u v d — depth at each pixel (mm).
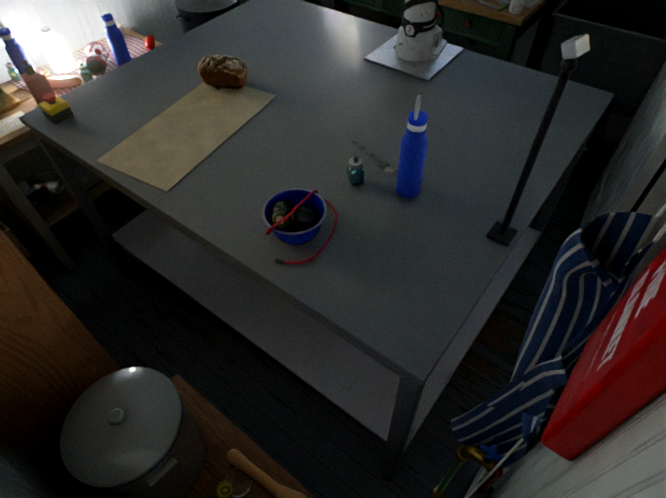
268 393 1858
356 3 2589
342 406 1577
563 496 484
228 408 1823
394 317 1027
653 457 326
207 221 1237
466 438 1121
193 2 2267
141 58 1833
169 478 1093
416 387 991
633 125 2044
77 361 1138
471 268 1108
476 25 2237
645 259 1651
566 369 774
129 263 2320
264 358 1958
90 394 1093
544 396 823
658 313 348
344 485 1631
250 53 1832
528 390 855
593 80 2151
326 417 1788
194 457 1178
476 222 1204
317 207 1203
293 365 1680
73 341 1097
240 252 1163
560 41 2136
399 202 1261
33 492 1007
